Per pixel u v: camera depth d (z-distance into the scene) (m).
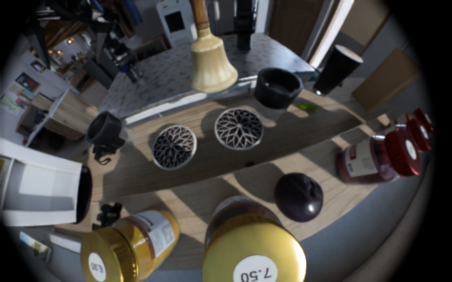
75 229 0.191
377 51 0.318
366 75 0.493
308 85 0.293
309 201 0.079
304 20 0.823
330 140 0.147
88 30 4.336
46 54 0.058
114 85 0.402
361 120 0.215
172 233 0.104
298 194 0.086
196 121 0.283
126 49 0.252
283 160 0.148
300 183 0.091
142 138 0.287
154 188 0.224
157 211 0.121
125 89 0.357
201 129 0.271
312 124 0.236
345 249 0.101
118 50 0.245
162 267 0.107
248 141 0.203
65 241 0.155
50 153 1.417
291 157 0.148
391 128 0.080
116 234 0.058
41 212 0.095
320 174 0.130
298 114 0.253
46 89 1.463
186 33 1.915
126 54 0.261
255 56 0.326
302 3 0.694
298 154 0.148
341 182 0.118
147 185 0.229
